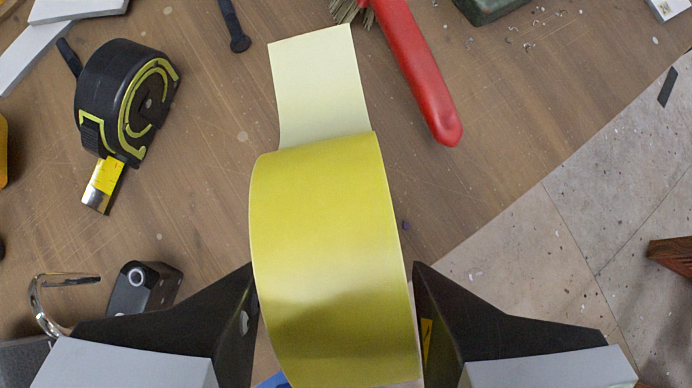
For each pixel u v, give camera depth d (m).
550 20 0.368
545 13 0.369
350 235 0.115
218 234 0.308
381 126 0.333
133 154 0.285
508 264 1.161
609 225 1.217
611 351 0.077
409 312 0.114
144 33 0.321
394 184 0.328
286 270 0.114
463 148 0.338
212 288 0.108
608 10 0.383
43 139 0.299
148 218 0.303
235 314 0.096
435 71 0.266
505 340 0.086
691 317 1.223
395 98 0.337
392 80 0.339
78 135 0.303
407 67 0.267
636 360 1.173
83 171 0.301
